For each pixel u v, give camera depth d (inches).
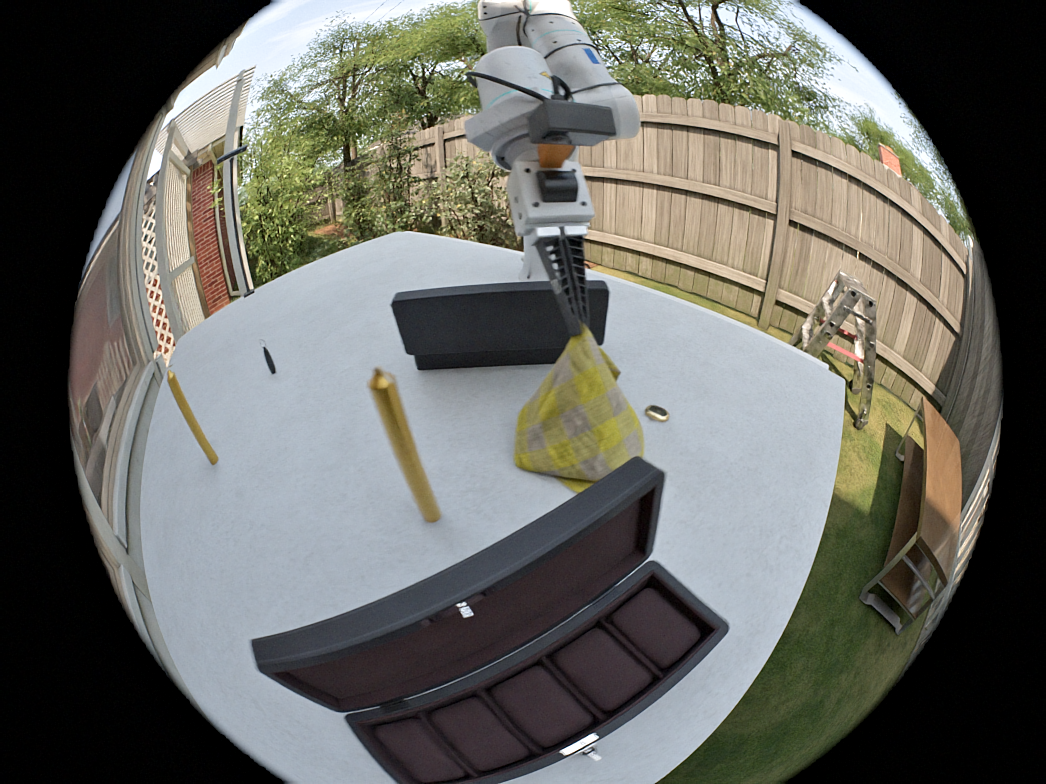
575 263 14.13
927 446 26.49
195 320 68.58
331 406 20.03
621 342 24.85
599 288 18.21
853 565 31.70
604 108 9.31
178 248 50.13
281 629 8.47
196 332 35.64
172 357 29.86
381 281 38.30
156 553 7.68
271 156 101.85
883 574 22.06
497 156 13.92
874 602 22.39
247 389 21.91
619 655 7.97
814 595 30.92
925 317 43.72
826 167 53.92
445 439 17.74
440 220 196.97
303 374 23.15
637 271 124.51
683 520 13.36
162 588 5.84
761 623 8.80
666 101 79.26
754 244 87.34
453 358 22.35
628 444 14.64
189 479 13.77
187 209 61.75
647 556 10.16
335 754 3.86
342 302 34.17
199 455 15.68
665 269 115.90
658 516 9.37
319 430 18.26
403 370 22.90
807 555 10.59
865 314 46.39
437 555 12.54
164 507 11.07
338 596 10.51
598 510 7.64
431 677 6.87
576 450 14.42
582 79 14.33
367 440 17.67
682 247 106.82
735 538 12.23
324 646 4.59
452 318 19.20
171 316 42.02
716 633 7.70
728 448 16.36
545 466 15.18
